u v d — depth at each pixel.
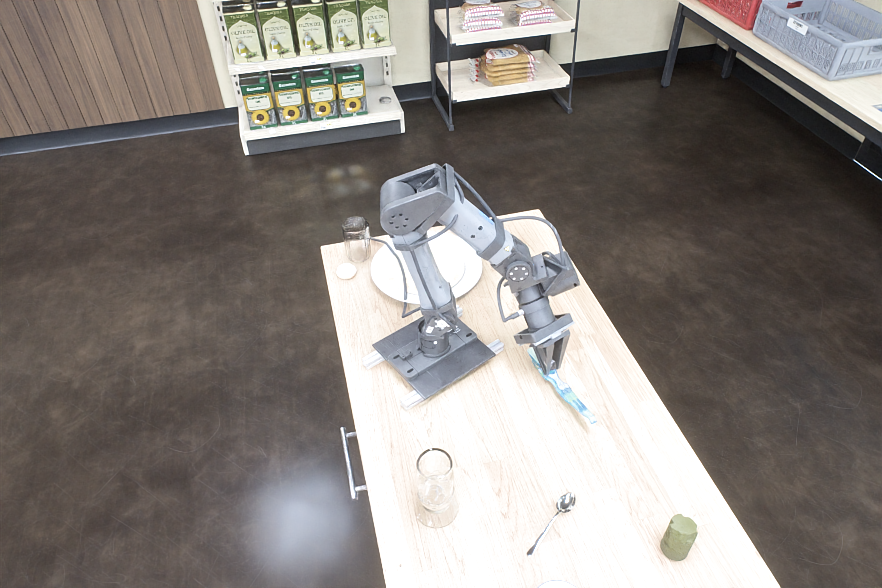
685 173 3.341
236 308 2.674
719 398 2.281
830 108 2.839
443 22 3.533
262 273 2.833
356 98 3.492
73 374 2.430
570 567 1.047
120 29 3.359
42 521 1.994
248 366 2.439
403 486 1.161
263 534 1.947
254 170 3.455
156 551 1.915
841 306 2.603
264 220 3.121
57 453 2.174
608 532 1.089
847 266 2.781
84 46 3.370
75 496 2.055
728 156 3.452
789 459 2.095
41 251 2.982
